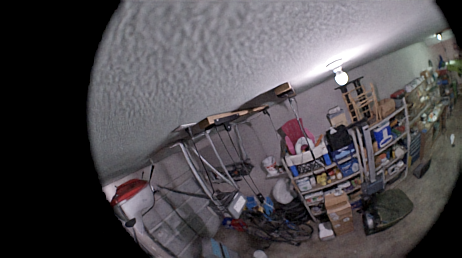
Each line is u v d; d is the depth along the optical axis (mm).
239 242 1758
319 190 1996
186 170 2738
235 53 164
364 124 1164
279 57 258
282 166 2625
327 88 2239
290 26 151
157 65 81
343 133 1698
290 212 1949
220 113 588
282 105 2459
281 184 2192
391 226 658
